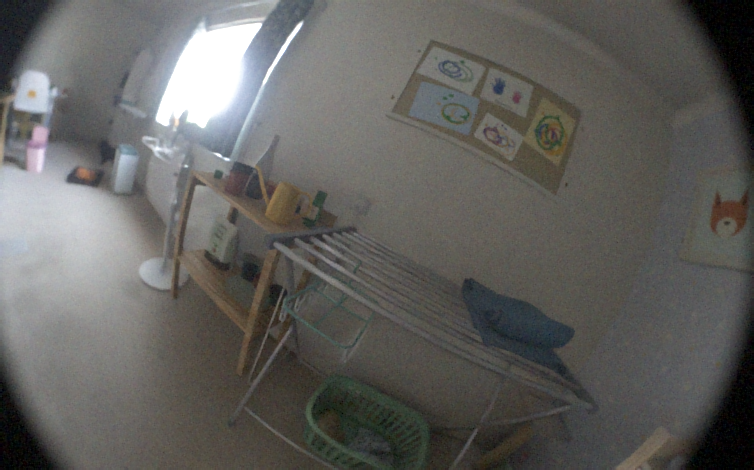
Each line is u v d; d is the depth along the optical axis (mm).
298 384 996
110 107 1931
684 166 400
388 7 927
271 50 990
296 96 1116
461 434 946
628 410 340
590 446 388
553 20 612
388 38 948
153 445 319
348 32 1006
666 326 360
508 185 859
